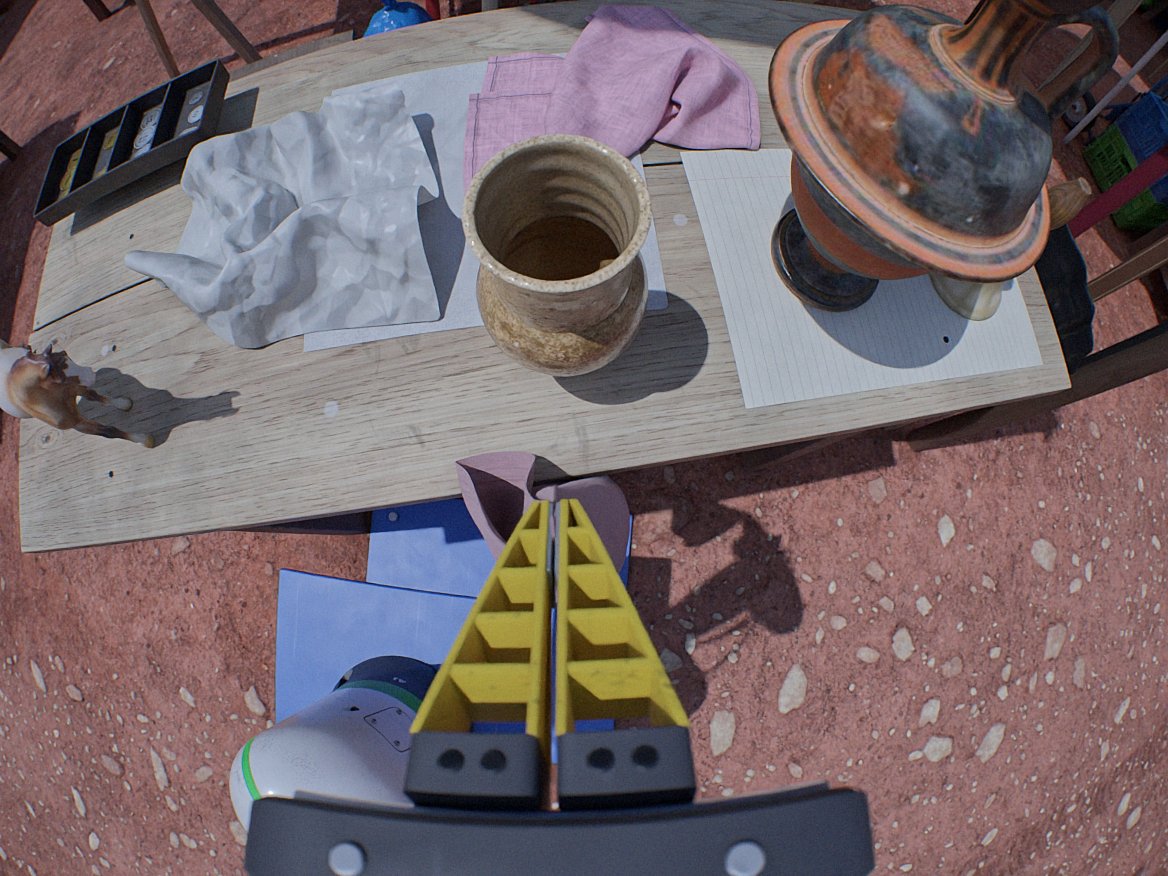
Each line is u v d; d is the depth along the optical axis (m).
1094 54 0.135
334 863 0.063
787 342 0.380
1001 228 0.209
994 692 1.084
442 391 0.372
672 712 0.094
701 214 0.395
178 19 1.455
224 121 0.415
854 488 1.168
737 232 0.393
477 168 0.398
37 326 0.382
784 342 0.380
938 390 0.376
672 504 1.153
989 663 1.101
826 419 0.371
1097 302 1.269
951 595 1.130
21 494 0.354
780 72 0.234
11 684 1.035
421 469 0.363
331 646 0.523
